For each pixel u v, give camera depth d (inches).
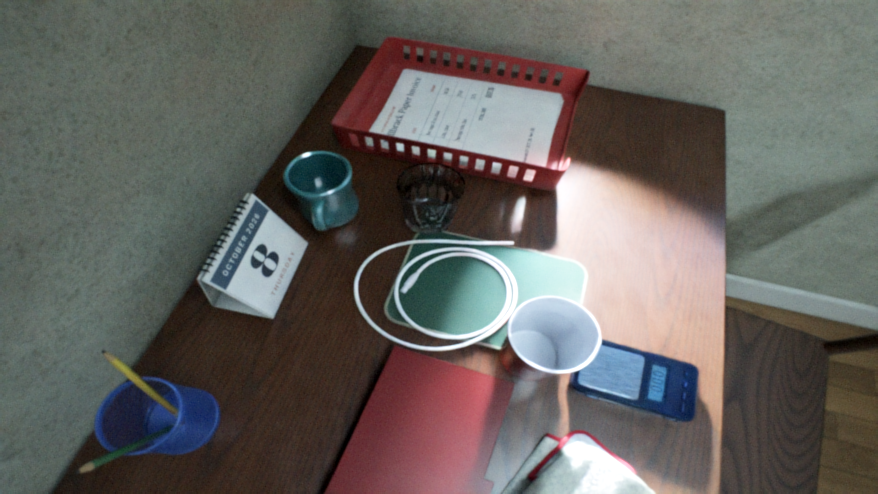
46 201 15.23
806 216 39.16
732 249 46.79
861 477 44.20
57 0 13.47
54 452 18.84
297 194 22.70
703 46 27.81
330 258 24.97
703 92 30.82
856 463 44.88
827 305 50.31
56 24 13.68
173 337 22.60
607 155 28.86
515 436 20.20
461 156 28.46
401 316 23.06
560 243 25.45
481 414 19.53
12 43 12.69
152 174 19.52
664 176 27.97
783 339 33.83
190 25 18.85
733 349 33.45
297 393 21.19
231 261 20.16
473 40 32.14
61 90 14.51
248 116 24.94
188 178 21.84
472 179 27.83
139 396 21.08
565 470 18.17
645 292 23.87
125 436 18.36
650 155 28.87
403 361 20.75
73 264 17.05
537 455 19.54
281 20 24.95
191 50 19.37
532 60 29.96
